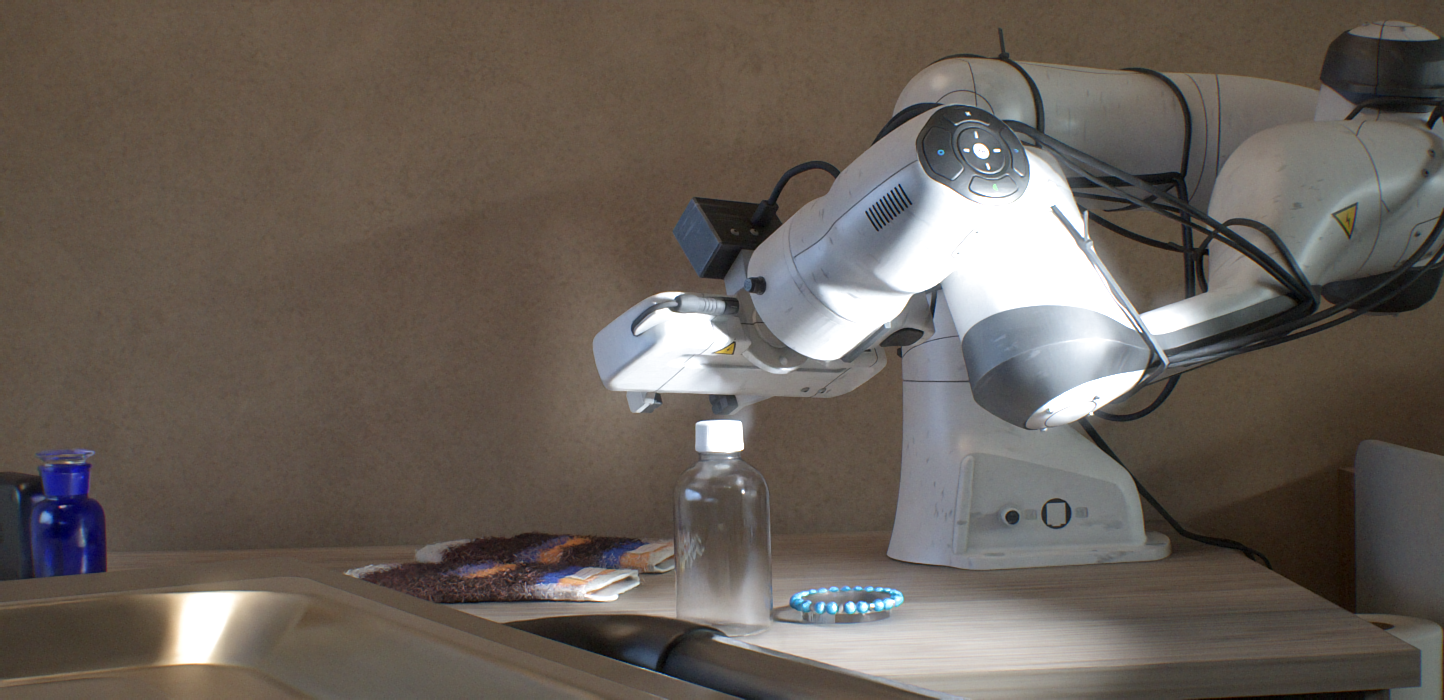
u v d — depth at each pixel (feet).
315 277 5.878
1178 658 3.739
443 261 5.876
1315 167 4.252
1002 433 5.080
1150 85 5.053
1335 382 5.885
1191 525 5.900
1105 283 3.988
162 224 5.873
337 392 5.889
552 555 5.197
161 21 5.853
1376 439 5.891
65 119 5.863
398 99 5.861
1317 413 5.888
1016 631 4.101
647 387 4.214
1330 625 4.005
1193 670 3.705
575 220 5.872
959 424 5.094
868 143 5.863
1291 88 5.051
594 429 5.892
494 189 5.869
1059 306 3.874
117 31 5.854
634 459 5.895
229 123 5.863
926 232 3.763
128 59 5.857
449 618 1.650
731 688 1.634
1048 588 4.648
